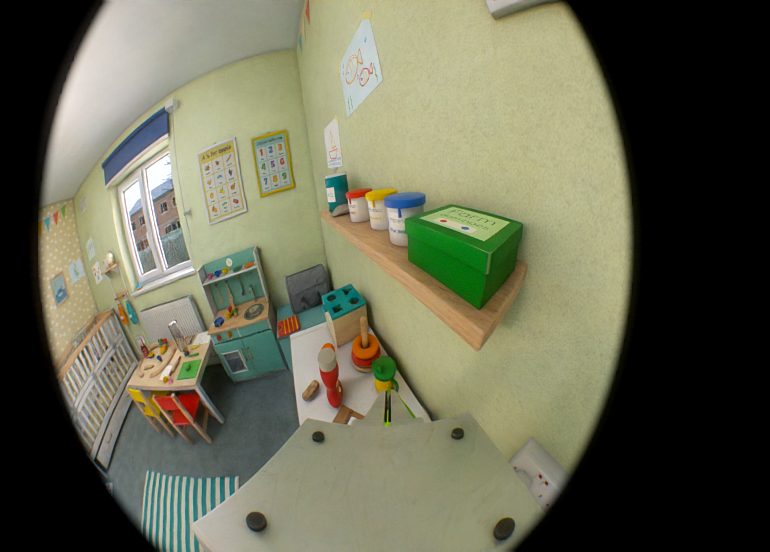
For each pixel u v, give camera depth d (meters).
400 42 0.251
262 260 1.510
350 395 0.498
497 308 0.110
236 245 1.408
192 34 0.539
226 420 0.988
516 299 0.153
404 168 0.367
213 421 0.952
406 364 0.511
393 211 0.259
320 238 1.640
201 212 1.245
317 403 0.489
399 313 0.515
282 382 1.351
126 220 0.997
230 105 1.142
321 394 0.517
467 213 0.184
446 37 0.159
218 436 0.848
